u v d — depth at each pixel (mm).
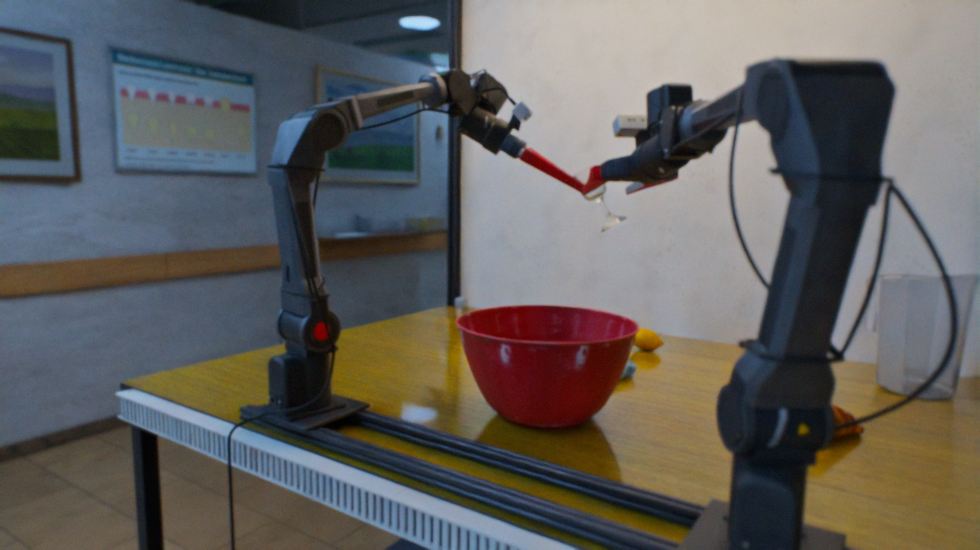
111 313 3159
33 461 2829
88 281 3041
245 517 2376
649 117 854
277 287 3985
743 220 1458
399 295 4959
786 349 526
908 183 1277
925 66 1242
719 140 735
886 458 857
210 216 3562
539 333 1120
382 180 4660
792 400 548
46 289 2894
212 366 1248
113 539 2216
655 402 1072
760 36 1400
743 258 1466
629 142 1593
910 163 1272
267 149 3837
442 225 5340
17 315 2823
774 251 1433
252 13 5756
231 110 3607
